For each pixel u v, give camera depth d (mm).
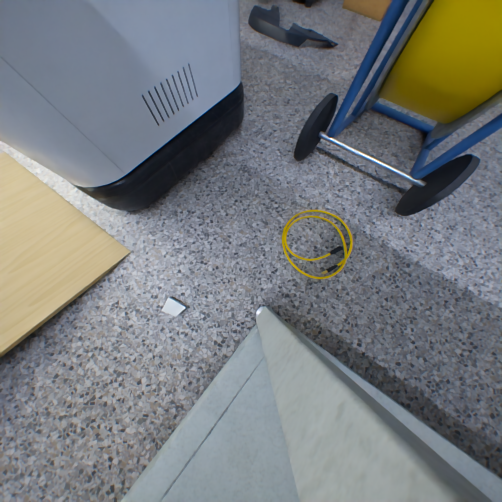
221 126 508
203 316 433
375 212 518
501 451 355
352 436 53
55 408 377
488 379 392
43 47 206
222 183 549
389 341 416
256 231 500
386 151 587
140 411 376
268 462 246
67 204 523
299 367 103
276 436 254
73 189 543
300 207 524
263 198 533
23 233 474
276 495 236
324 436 60
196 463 245
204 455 248
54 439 362
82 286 432
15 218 490
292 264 463
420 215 515
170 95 349
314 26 806
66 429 367
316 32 765
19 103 220
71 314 434
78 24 214
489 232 499
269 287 453
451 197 533
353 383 92
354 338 418
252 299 445
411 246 486
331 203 528
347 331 422
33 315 397
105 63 252
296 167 568
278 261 474
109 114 293
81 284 433
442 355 407
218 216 515
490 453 354
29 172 559
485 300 443
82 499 335
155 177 442
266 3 865
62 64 224
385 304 441
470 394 384
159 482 240
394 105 652
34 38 198
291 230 501
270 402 266
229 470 243
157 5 256
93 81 255
